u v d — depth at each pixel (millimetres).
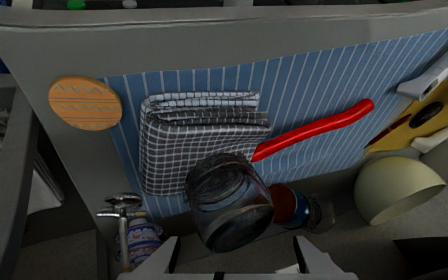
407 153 869
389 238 854
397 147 798
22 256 698
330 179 813
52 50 282
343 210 883
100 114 348
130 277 151
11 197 279
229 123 352
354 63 454
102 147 408
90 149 403
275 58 388
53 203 543
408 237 866
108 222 574
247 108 381
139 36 301
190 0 431
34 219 630
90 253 718
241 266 744
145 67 332
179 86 368
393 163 729
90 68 310
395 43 450
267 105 460
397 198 679
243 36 345
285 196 647
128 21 289
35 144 347
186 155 365
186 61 345
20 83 297
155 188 391
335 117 504
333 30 387
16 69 285
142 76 338
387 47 451
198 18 314
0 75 398
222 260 749
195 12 323
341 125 508
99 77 322
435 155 859
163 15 308
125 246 476
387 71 502
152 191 395
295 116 512
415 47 475
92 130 364
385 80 521
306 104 495
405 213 838
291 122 522
